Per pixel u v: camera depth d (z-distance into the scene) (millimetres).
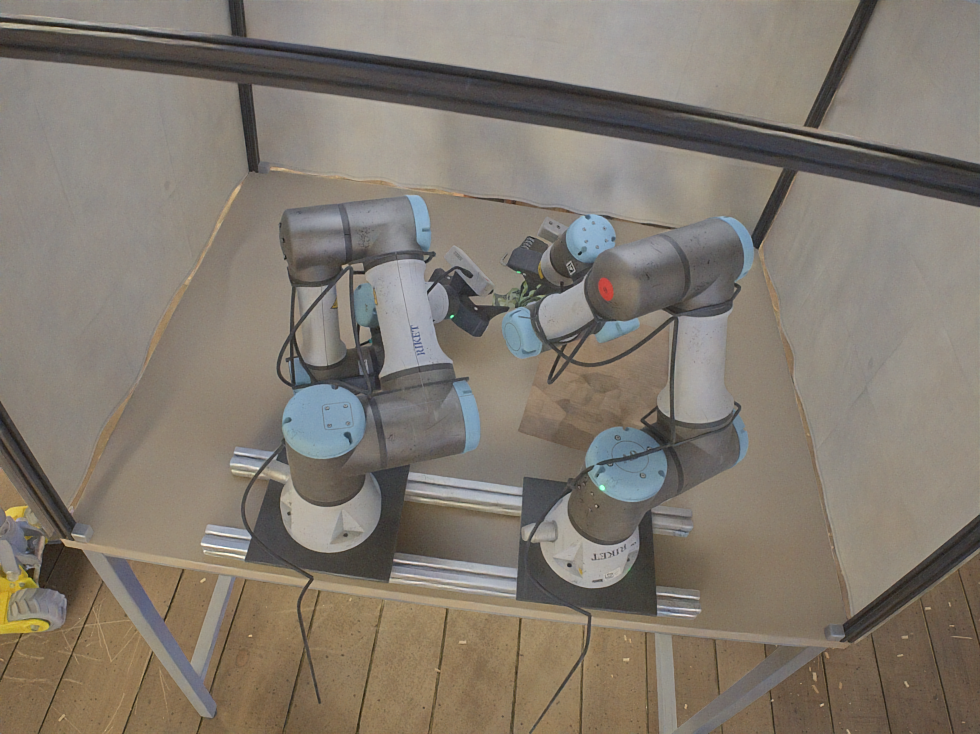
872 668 1843
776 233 1417
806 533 1040
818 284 1214
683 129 405
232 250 1288
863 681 1817
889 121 1033
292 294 872
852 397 1052
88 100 834
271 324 1183
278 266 1275
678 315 751
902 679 1830
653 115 400
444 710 1663
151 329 1125
